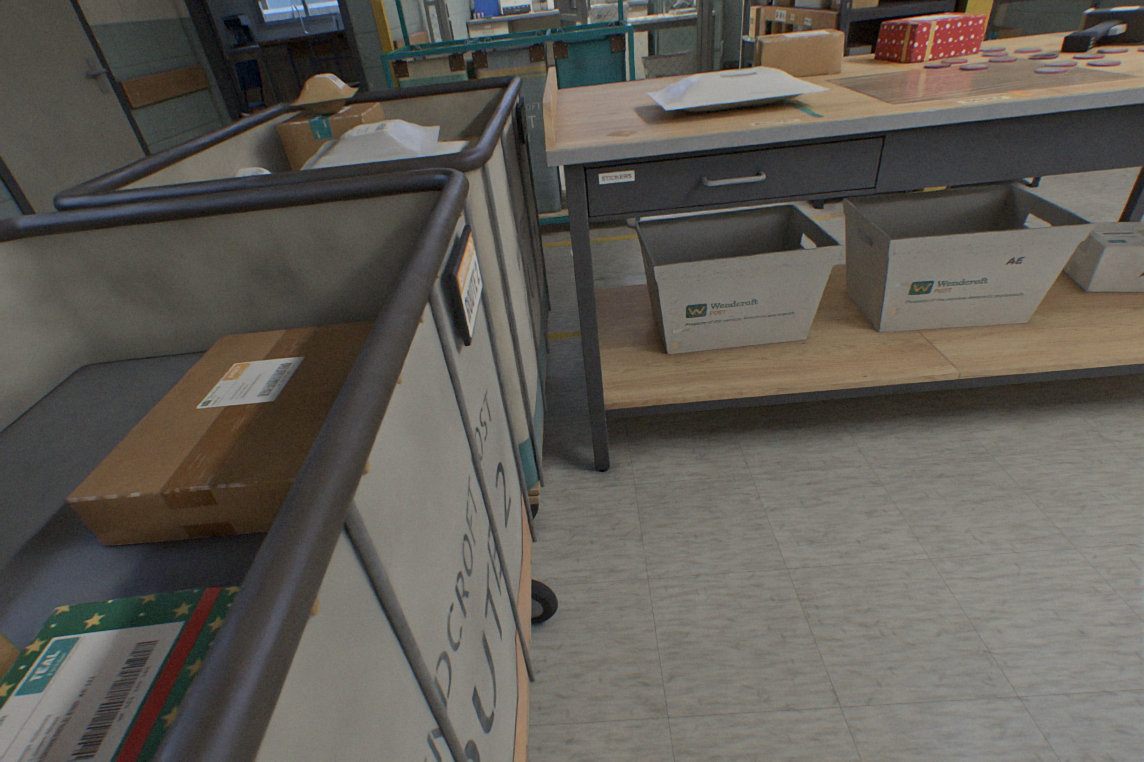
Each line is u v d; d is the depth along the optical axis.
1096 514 1.350
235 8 7.310
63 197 0.930
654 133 1.148
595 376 1.445
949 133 1.143
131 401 0.848
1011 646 1.120
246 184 0.911
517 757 0.760
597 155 1.120
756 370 1.569
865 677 1.099
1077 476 1.448
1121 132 1.146
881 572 1.280
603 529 1.458
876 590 1.245
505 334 1.105
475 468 0.704
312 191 0.831
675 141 1.108
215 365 0.765
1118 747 0.967
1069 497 1.397
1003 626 1.154
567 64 2.776
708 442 1.687
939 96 1.160
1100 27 1.415
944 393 1.763
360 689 0.329
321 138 1.497
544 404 1.581
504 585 0.819
